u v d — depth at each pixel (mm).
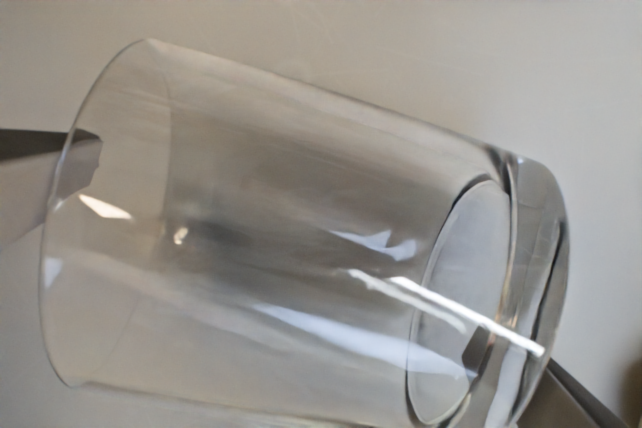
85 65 136
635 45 132
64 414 193
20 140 72
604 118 141
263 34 133
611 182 149
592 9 128
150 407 190
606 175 149
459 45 134
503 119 142
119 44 134
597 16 129
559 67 135
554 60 134
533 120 142
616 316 170
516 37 132
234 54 135
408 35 133
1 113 142
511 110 141
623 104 139
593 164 147
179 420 193
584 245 159
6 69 136
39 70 136
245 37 133
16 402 191
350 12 130
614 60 134
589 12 128
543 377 102
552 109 141
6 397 190
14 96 139
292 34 133
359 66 137
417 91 139
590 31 131
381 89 139
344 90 140
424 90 139
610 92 138
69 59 135
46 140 79
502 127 143
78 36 132
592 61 134
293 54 135
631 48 132
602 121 141
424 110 142
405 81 138
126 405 190
